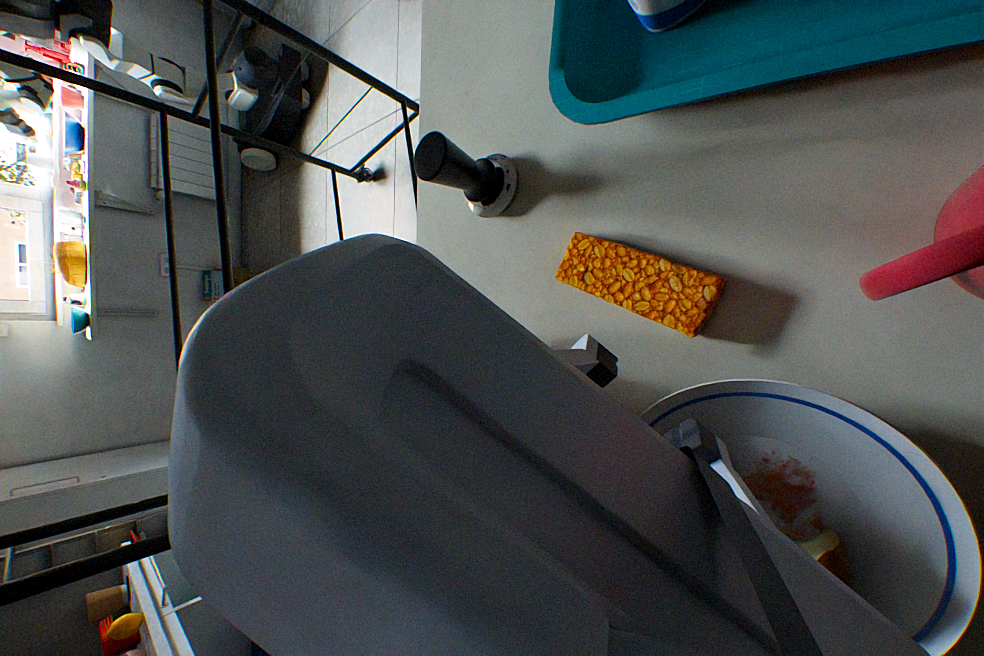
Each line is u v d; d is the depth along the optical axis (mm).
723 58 239
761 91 230
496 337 83
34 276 2111
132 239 2384
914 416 193
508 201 350
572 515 63
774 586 59
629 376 293
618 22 282
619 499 68
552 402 78
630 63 278
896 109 191
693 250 260
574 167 316
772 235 231
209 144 2563
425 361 66
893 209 195
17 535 765
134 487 2038
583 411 81
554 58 299
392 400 59
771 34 222
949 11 170
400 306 72
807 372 223
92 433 2305
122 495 2000
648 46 269
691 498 81
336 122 1913
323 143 2005
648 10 241
